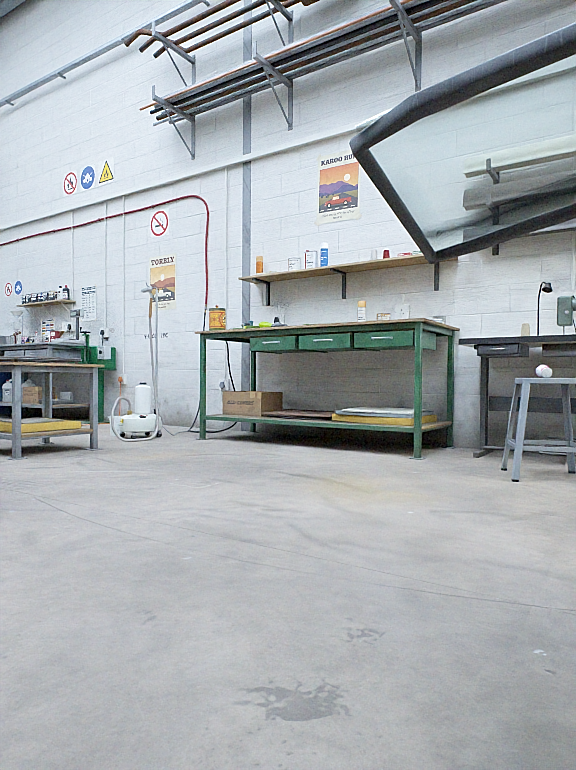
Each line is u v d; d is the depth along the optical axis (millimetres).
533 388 3753
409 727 769
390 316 4199
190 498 2239
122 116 6136
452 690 861
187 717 788
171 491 2376
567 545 1632
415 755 711
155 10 5816
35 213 7123
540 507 2124
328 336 3780
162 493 2333
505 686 874
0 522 1845
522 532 1769
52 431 3524
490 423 3918
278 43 4923
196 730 759
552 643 1019
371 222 4427
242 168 5173
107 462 3188
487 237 818
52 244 6919
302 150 4792
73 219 6666
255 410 4397
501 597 1234
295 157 4834
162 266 5793
